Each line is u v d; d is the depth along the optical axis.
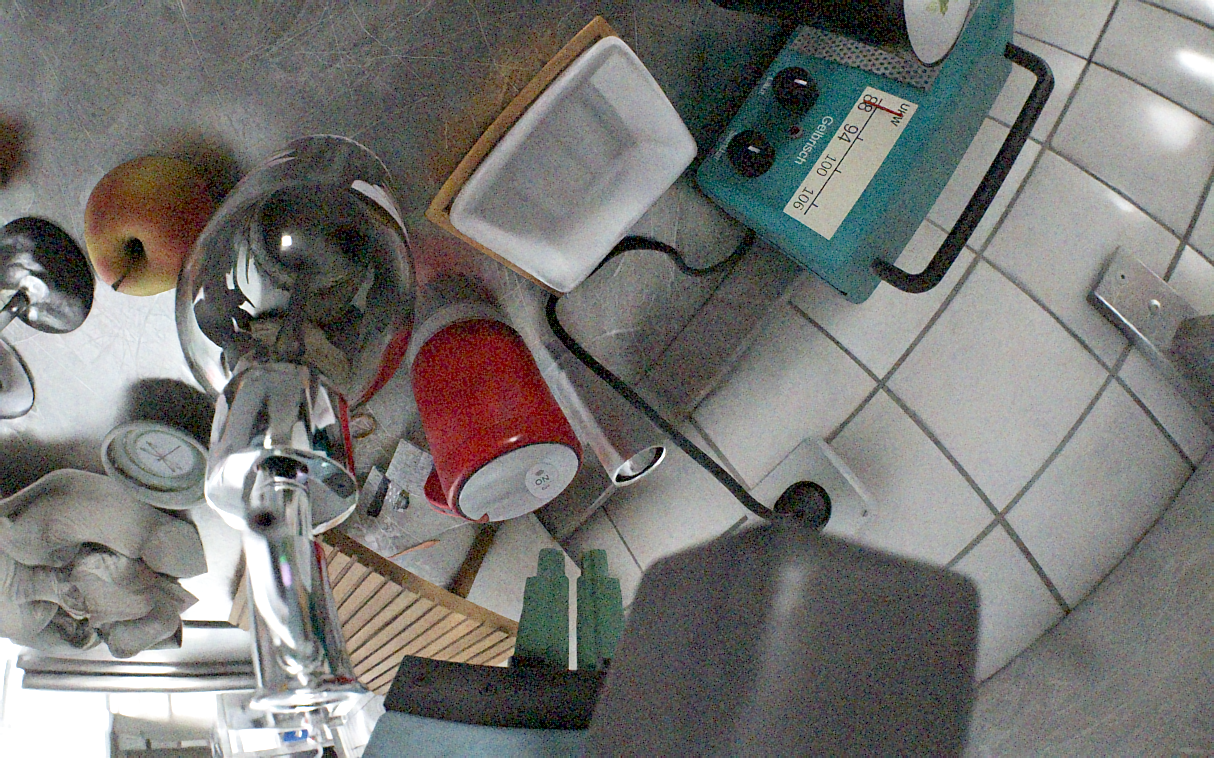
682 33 0.170
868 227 0.163
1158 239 0.095
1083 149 0.136
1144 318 0.104
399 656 0.344
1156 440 0.099
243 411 0.054
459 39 0.131
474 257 0.224
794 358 0.332
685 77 0.194
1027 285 0.189
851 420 0.291
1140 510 0.102
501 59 0.148
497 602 0.487
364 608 0.300
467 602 0.334
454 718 0.067
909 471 0.248
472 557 0.401
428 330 0.240
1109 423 0.132
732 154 0.200
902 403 0.262
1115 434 0.127
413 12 0.112
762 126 0.201
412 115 0.148
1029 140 0.174
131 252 0.078
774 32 0.186
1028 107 0.102
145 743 1.492
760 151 0.187
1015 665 0.139
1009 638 0.156
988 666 0.160
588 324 0.312
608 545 0.439
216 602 0.297
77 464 0.122
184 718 0.366
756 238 0.336
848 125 0.160
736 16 0.170
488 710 0.071
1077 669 0.085
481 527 0.461
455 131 0.165
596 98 0.166
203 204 0.097
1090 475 0.139
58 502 0.107
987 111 0.139
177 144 0.090
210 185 0.112
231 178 0.117
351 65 0.116
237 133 0.106
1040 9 0.127
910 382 0.258
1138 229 0.108
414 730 0.061
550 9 0.137
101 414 0.125
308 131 0.126
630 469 0.316
